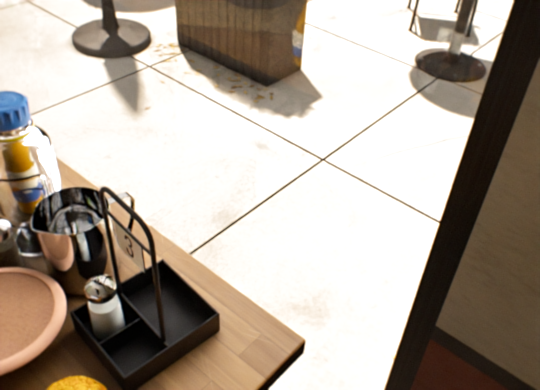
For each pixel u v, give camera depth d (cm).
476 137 60.5
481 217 62.7
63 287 69.2
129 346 65.2
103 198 57.4
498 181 59.2
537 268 61.1
